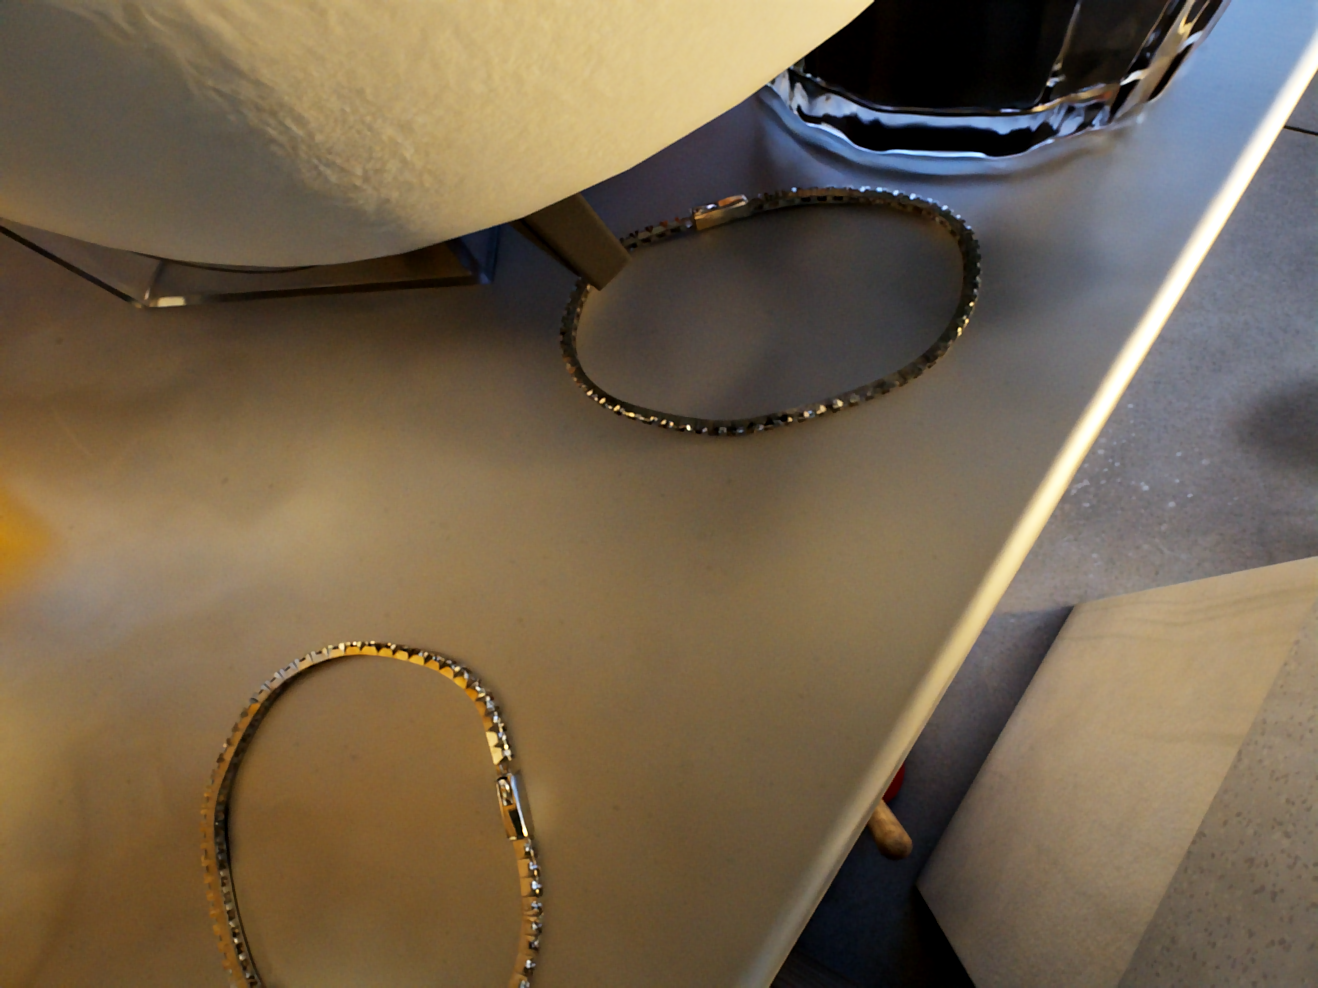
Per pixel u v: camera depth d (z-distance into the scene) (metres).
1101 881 0.494
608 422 0.125
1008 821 0.694
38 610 0.132
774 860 0.101
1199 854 0.381
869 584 0.110
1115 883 0.478
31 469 0.142
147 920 0.112
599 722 0.110
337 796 0.113
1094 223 0.122
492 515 0.123
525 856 0.103
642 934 0.101
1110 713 0.631
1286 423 0.921
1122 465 0.939
